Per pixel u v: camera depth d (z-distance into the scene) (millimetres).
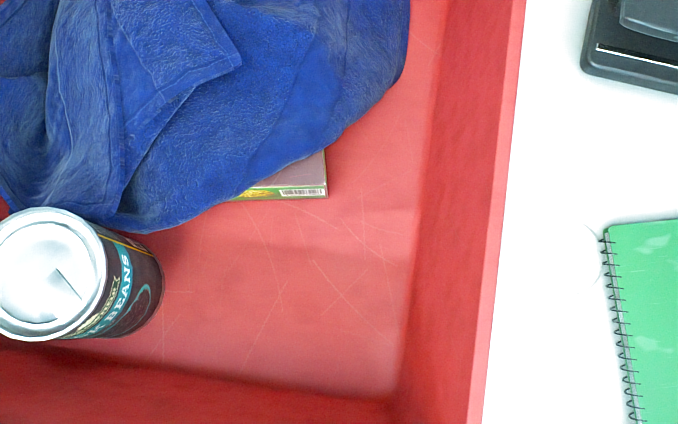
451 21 468
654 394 429
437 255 392
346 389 441
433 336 369
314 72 424
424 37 486
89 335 386
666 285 442
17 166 424
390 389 439
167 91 388
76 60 419
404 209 463
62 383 374
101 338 450
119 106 397
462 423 290
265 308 452
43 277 350
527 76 484
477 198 326
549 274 457
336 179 468
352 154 471
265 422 353
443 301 359
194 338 449
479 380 289
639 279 443
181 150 408
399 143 472
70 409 326
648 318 439
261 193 437
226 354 447
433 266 397
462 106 391
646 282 443
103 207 386
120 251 380
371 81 448
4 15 403
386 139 473
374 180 467
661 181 468
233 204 466
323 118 419
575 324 450
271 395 418
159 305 451
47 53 458
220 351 447
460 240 345
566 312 452
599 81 482
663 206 464
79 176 407
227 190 404
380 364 444
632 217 463
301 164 422
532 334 450
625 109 478
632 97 479
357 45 456
